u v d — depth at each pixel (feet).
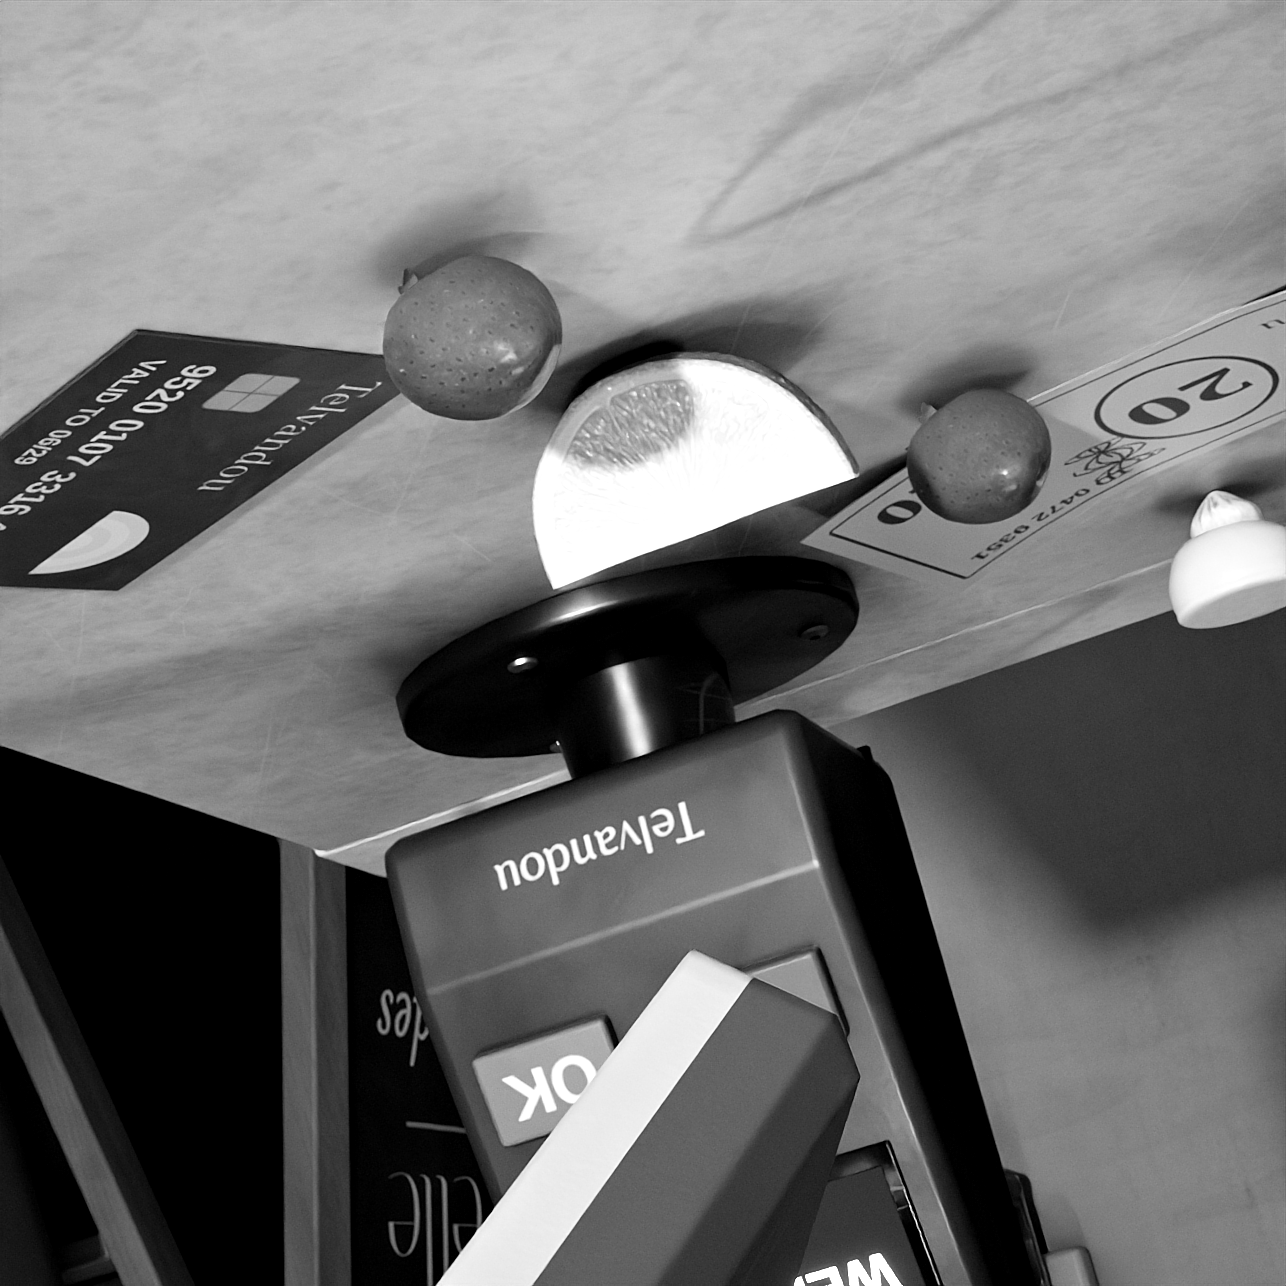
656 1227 0.434
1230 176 1.653
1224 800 7.416
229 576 1.829
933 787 7.633
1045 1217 7.366
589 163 1.451
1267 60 1.533
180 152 1.344
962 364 1.809
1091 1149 7.363
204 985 7.015
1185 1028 7.348
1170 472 2.089
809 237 1.590
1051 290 1.738
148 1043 6.643
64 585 1.770
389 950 6.402
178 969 6.952
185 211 1.395
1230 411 2.003
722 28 1.363
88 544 1.722
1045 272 1.711
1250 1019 7.307
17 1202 7.167
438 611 1.979
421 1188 6.421
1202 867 7.403
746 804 1.921
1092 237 1.683
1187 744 7.466
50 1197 8.141
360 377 1.604
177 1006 6.849
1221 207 1.689
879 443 1.896
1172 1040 7.352
